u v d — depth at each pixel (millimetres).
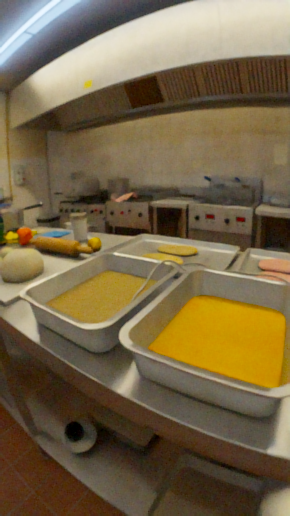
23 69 2647
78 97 2206
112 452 851
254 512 550
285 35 1139
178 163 2999
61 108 3405
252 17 1201
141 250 954
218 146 2673
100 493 678
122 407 330
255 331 425
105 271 696
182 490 687
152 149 3133
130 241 1029
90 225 2921
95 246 924
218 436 249
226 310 503
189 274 552
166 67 1657
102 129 3466
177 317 489
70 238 1204
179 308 510
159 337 429
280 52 1204
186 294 540
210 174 2823
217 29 1360
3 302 558
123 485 715
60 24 1826
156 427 302
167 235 3368
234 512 580
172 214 3032
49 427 942
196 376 268
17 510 672
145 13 1818
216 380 255
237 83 2185
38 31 1855
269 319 457
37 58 2444
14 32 1742
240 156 2571
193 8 1378
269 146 2364
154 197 2595
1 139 3388
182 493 676
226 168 2699
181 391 314
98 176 3743
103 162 3619
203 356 375
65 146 3969
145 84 2634
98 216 2909
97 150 3620
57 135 4011
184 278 529
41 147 4133
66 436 857
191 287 564
